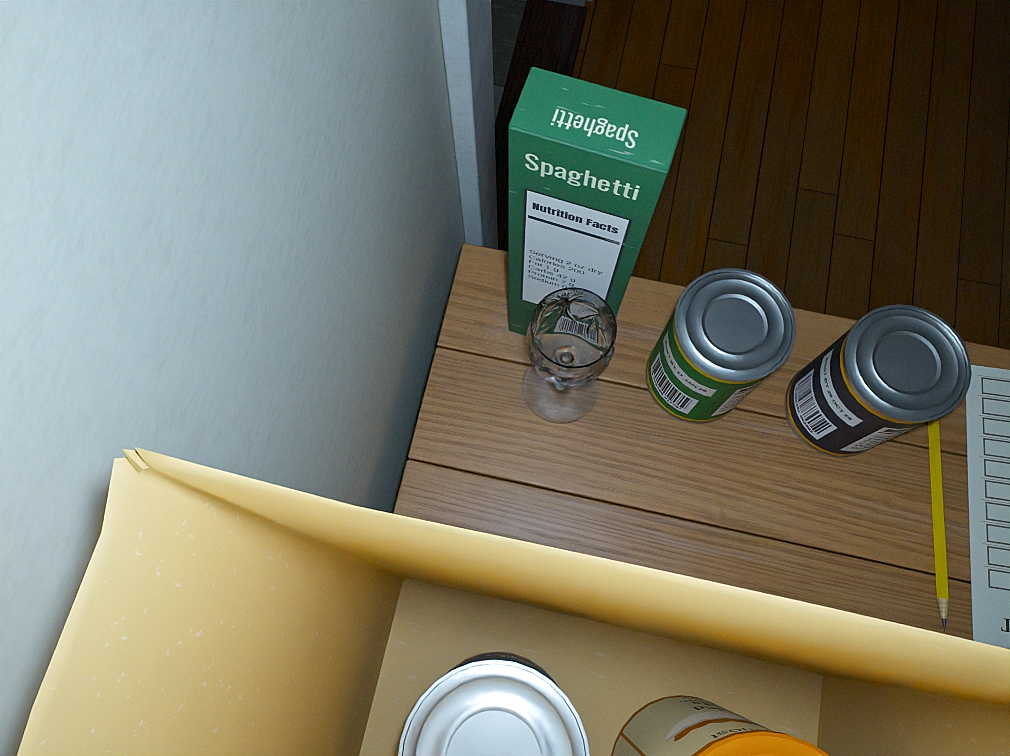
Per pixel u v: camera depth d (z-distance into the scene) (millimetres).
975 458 578
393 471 651
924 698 405
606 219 406
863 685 472
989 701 343
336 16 320
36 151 168
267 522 242
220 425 290
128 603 167
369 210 424
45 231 176
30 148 167
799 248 1619
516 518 569
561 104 361
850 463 579
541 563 177
